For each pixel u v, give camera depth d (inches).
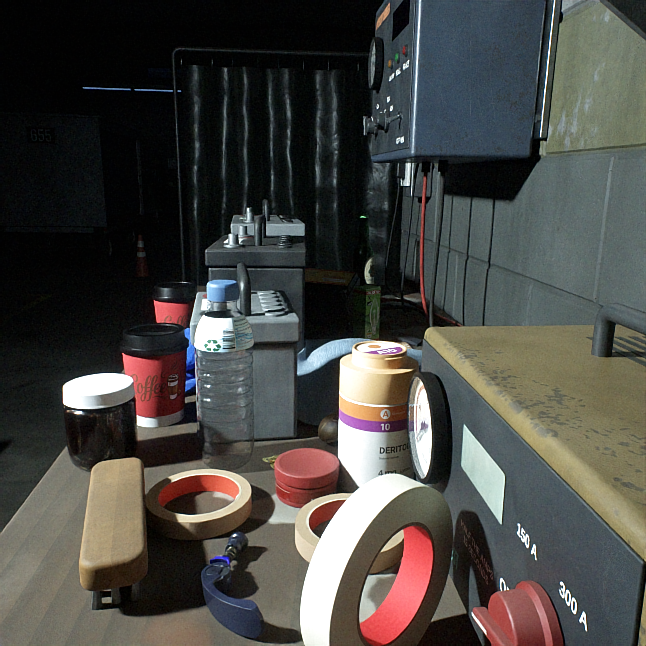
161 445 28.98
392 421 23.28
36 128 296.09
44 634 17.19
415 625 16.33
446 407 18.23
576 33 34.24
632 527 9.39
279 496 24.03
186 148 140.64
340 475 24.88
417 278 70.09
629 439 12.18
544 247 38.19
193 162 140.95
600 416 13.33
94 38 632.05
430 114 37.39
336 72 139.38
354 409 23.51
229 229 146.48
